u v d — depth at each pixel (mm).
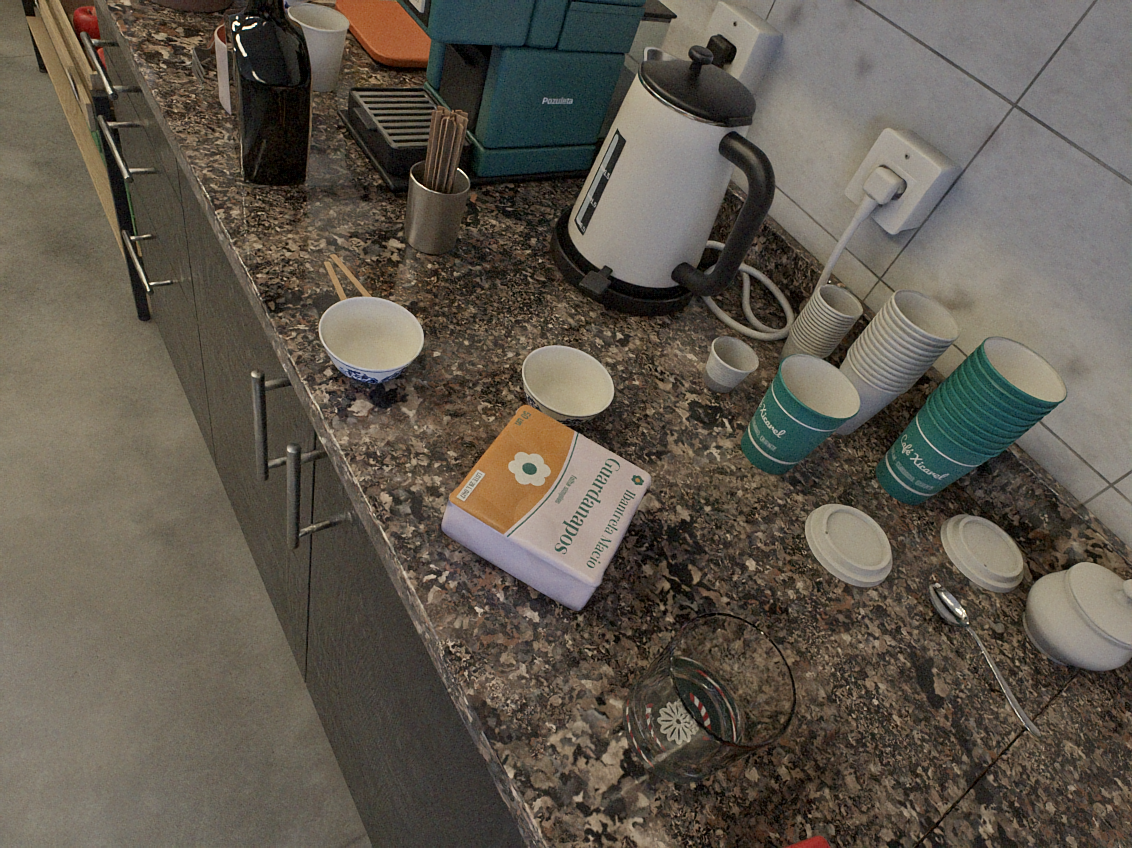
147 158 1083
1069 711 597
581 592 494
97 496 1400
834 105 771
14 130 2005
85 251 1795
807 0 765
